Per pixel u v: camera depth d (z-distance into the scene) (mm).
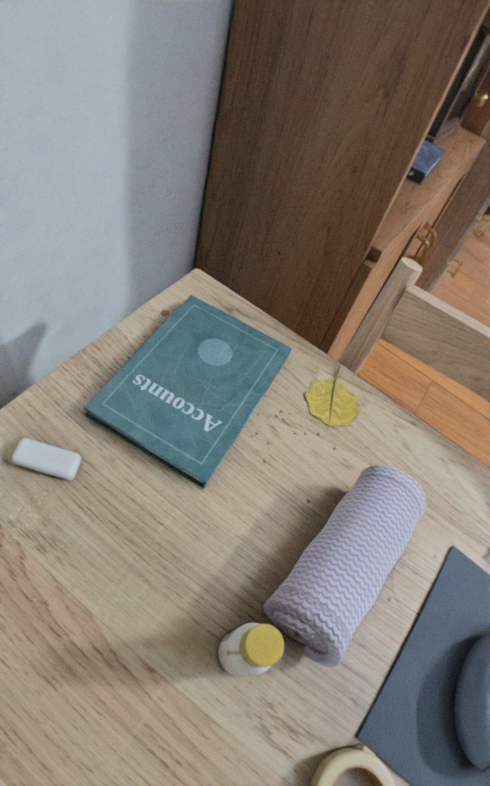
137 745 268
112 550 338
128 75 490
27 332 620
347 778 278
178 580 335
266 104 608
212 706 290
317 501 398
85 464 374
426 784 280
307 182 650
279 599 302
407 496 351
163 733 275
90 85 457
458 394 1573
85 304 698
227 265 862
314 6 491
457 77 872
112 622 308
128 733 271
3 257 505
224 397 425
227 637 287
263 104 611
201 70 582
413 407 1491
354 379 491
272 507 386
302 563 323
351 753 273
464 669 322
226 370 444
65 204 536
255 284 849
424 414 1483
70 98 447
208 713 287
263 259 798
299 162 637
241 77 603
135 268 756
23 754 252
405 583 368
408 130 521
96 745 263
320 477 412
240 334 476
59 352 715
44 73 405
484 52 937
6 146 421
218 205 781
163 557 343
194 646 310
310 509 392
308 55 532
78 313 697
